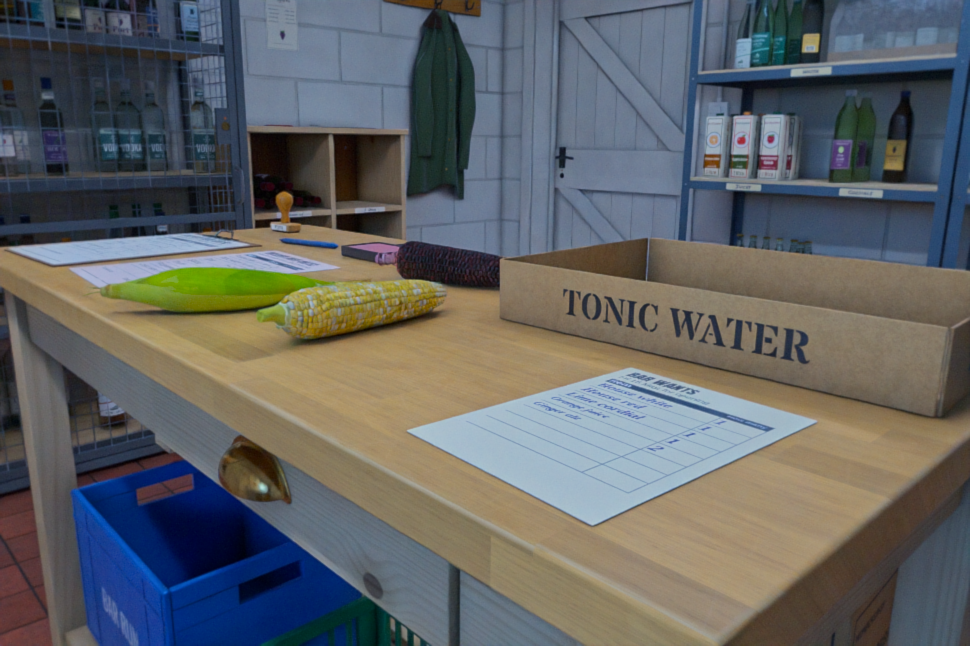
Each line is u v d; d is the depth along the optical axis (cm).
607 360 60.7
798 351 53.7
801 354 53.6
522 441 43.7
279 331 69.2
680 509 36.0
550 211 411.3
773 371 55.4
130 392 85.6
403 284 72.5
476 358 61.0
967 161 216.9
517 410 48.8
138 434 258.2
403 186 328.4
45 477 124.0
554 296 69.2
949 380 48.2
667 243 89.7
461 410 49.1
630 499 36.7
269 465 58.9
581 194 397.1
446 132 369.6
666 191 358.9
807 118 290.2
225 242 126.8
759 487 38.4
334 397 51.4
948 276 69.4
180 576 139.4
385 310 69.6
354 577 52.8
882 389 50.2
